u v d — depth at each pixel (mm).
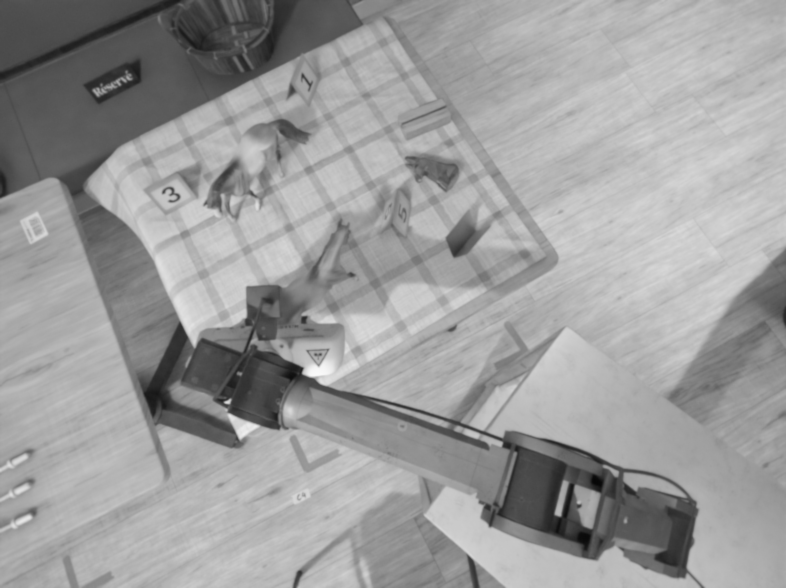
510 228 889
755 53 1813
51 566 1462
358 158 933
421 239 890
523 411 781
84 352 860
